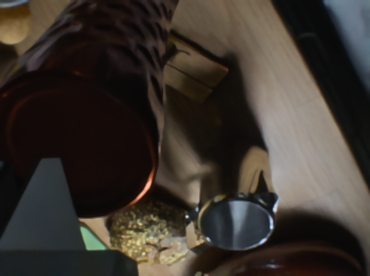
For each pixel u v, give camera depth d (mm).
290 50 478
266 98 510
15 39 449
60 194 97
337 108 977
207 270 664
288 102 511
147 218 572
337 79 602
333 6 646
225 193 466
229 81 502
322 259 572
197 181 577
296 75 493
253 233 515
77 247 81
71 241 82
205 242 503
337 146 538
